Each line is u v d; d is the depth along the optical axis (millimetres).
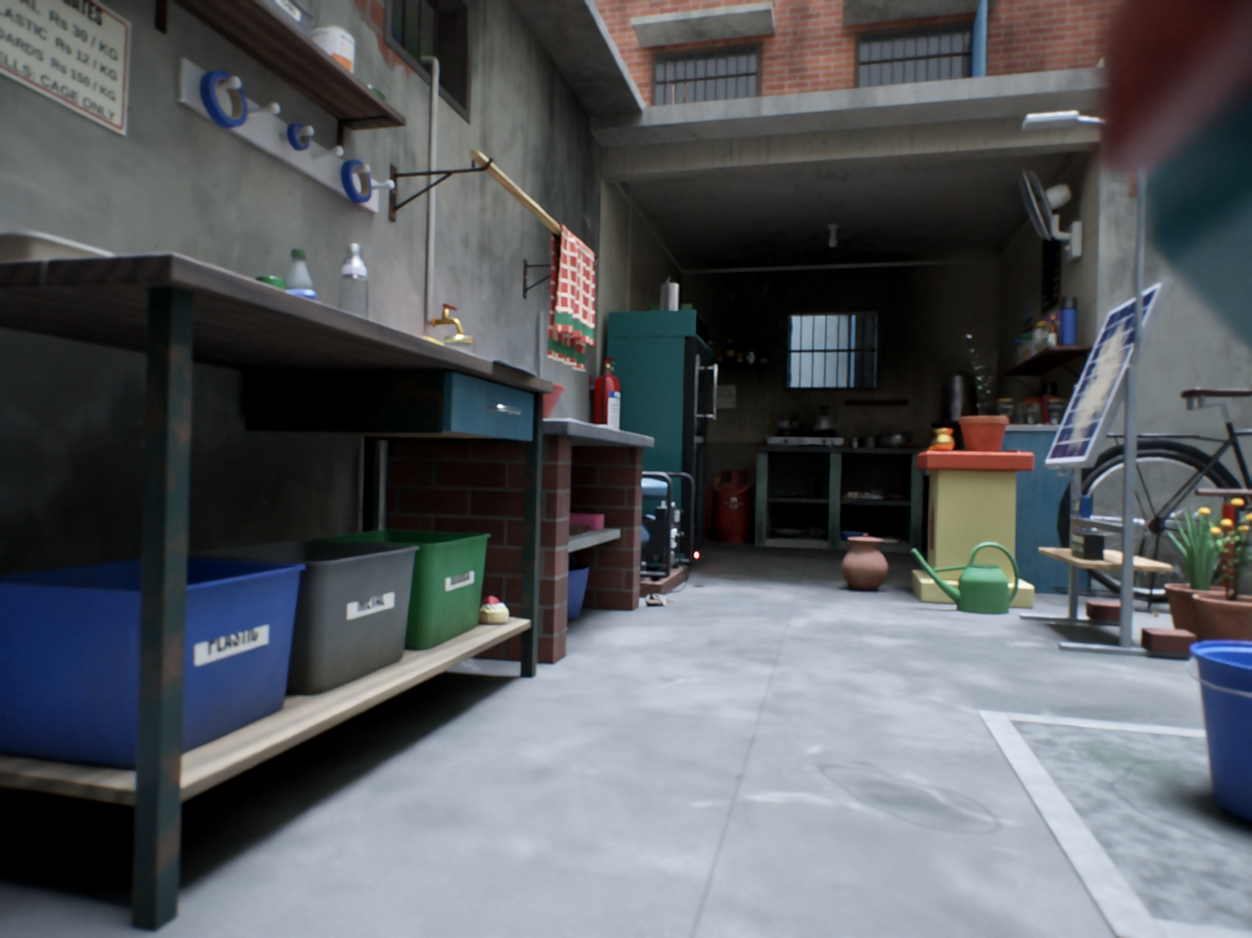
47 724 1105
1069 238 4401
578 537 2889
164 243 1674
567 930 1014
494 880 1133
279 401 1851
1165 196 231
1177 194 224
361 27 2341
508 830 1291
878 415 6831
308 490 2153
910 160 4401
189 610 1129
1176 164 224
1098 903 1101
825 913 1068
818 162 4461
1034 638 2975
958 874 1183
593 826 1313
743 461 7105
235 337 1389
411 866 1167
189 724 1148
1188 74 164
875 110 4167
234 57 1854
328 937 987
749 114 4277
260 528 1975
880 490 6527
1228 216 205
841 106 4162
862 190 5335
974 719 1950
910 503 6292
